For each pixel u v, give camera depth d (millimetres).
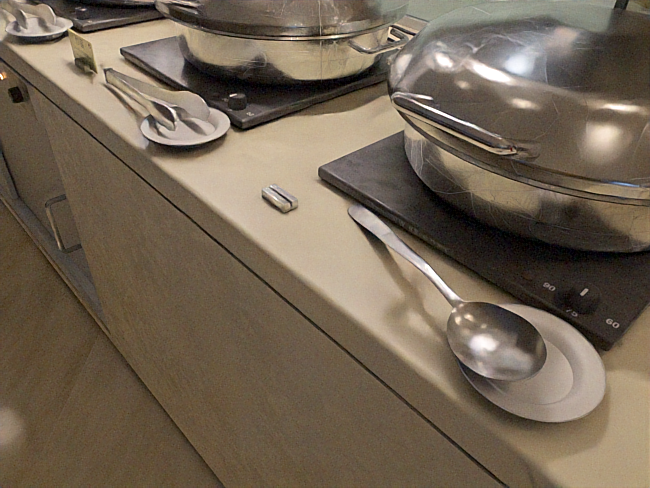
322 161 675
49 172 1253
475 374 402
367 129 749
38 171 1341
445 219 556
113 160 772
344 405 544
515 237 536
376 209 581
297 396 624
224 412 875
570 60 475
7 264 1733
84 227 1081
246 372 719
